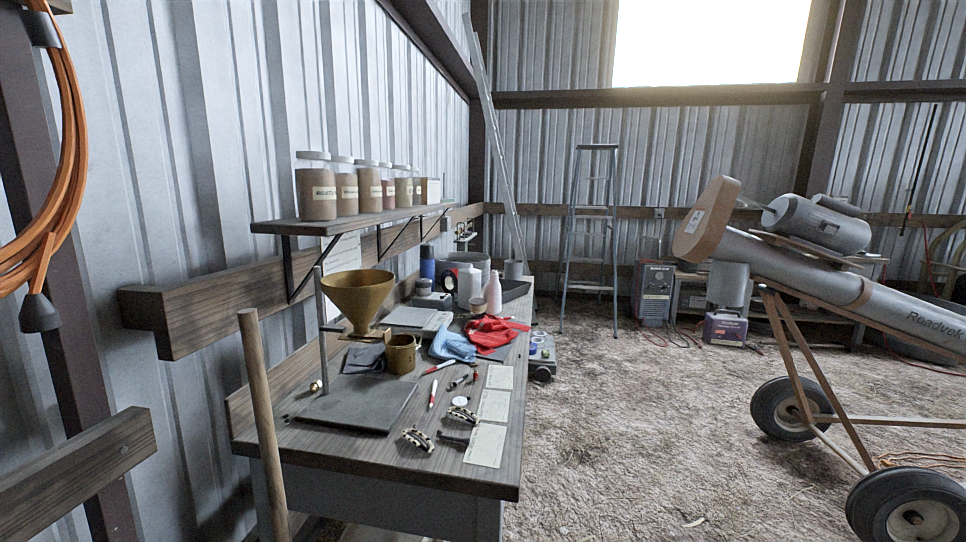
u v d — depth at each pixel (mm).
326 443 761
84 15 658
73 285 540
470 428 816
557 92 3870
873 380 2675
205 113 905
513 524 1485
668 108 3892
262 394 588
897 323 1467
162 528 850
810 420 1834
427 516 760
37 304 409
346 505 794
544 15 3922
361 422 809
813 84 3452
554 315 3901
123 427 582
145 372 794
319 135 1368
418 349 1201
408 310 1418
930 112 3493
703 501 1611
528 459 1840
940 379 2708
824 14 3513
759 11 3595
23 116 479
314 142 1340
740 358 2986
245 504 1132
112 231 719
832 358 3016
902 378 2712
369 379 987
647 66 3843
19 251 408
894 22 3426
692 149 3929
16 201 491
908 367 2885
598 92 3799
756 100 3725
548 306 4190
